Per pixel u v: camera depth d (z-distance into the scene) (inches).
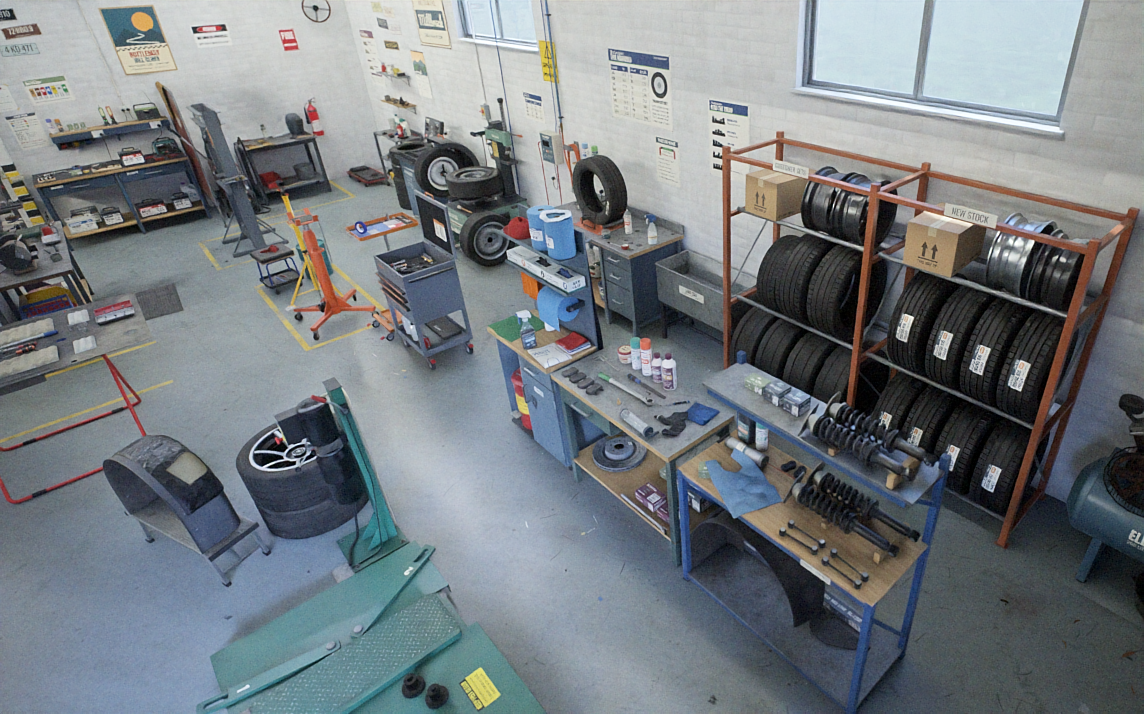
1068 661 129.37
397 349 237.34
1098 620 137.13
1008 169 145.71
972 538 157.29
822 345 183.05
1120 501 133.25
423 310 214.17
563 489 174.34
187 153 355.96
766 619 136.08
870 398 195.17
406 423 199.71
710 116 205.91
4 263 214.65
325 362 230.47
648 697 124.93
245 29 362.60
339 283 286.27
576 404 156.50
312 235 238.58
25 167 319.23
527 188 310.73
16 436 196.22
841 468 107.42
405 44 350.48
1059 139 135.73
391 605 138.86
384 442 192.00
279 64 379.78
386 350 236.86
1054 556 151.97
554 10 243.80
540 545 157.86
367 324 249.24
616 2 217.72
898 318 151.48
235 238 331.06
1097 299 135.23
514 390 192.49
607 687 126.76
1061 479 164.91
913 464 104.14
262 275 281.16
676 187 231.32
